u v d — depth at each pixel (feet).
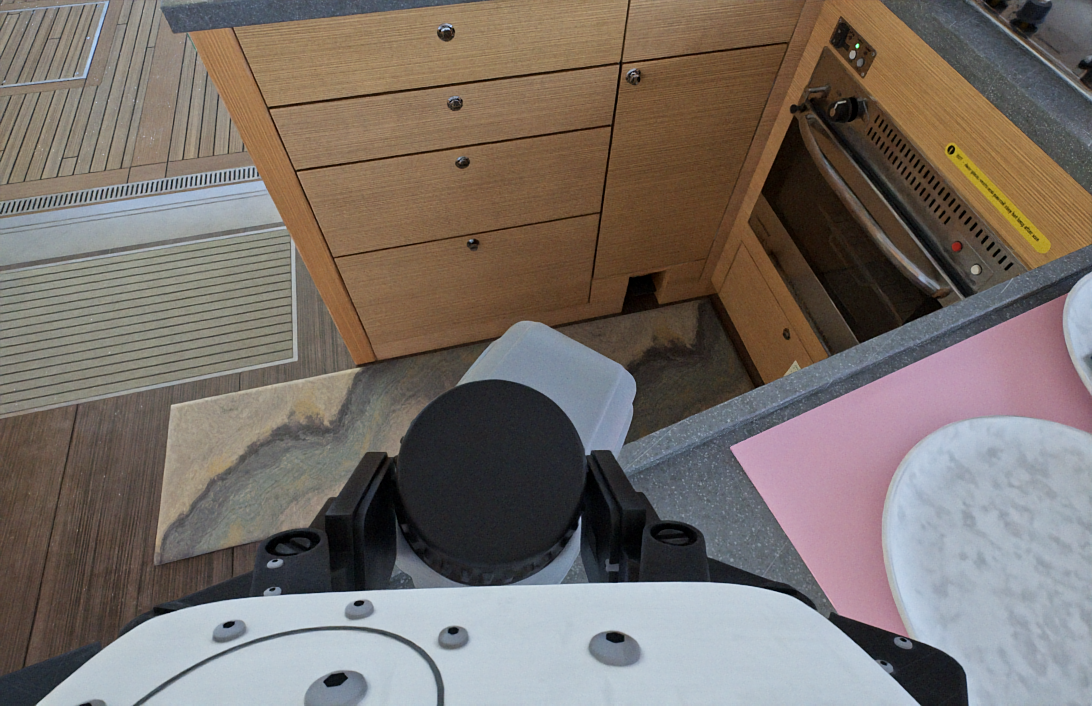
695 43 3.290
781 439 1.477
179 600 0.313
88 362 5.013
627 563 0.369
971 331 1.689
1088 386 1.500
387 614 0.237
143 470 4.500
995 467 1.419
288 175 3.323
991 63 2.384
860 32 3.069
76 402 4.801
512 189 3.843
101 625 3.905
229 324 5.276
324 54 2.820
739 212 4.636
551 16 2.951
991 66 2.384
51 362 5.003
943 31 2.562
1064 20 2.638
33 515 4.291
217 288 5.489
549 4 2.898
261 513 4.321
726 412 1.468
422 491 0.424
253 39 2.683
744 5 3.173
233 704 0.182
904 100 2.881
